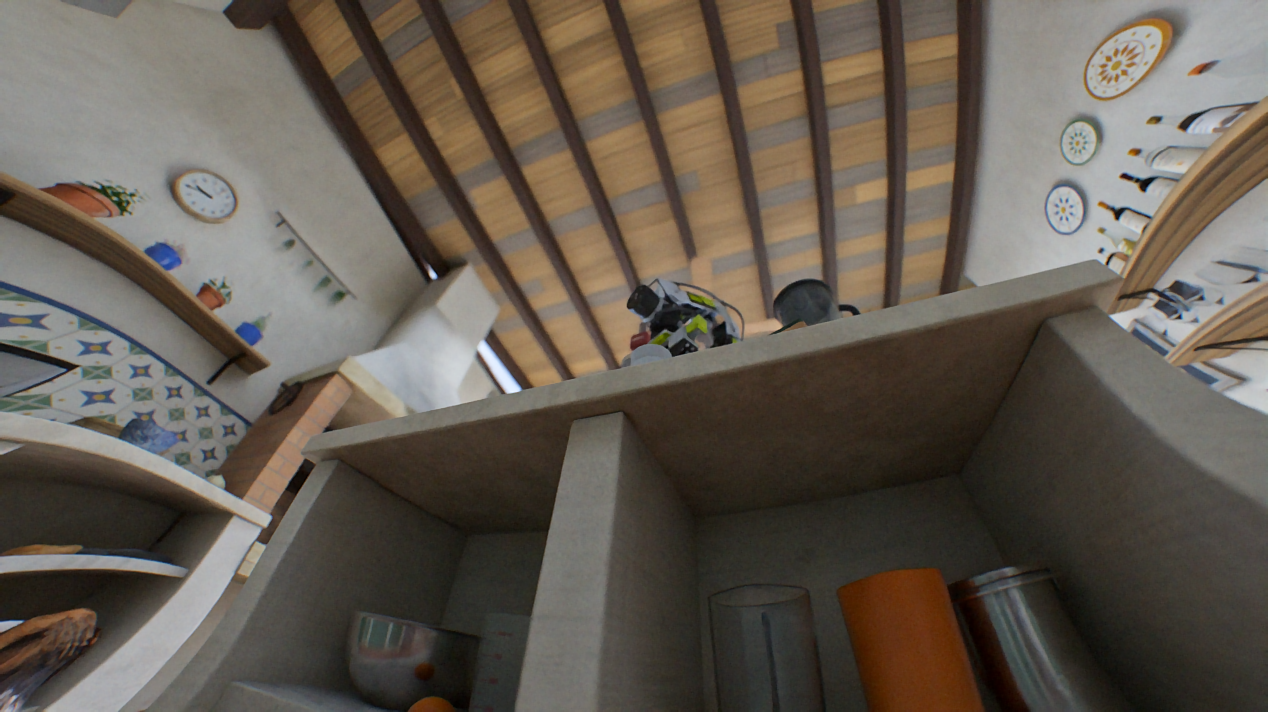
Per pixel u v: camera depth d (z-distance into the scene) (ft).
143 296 3.921
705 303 2.907
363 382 5.511
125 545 3.361
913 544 1.811
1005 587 1.035
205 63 4.907
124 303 3.735
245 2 5.131
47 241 3.352
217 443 4.498
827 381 1.402
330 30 6.299
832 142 7.568
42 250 3.318
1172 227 3.409
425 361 7.746
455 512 2.507
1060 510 1.149
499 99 7.352
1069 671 0.834
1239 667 0.706
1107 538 0.925
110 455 2.518
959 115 6.805
